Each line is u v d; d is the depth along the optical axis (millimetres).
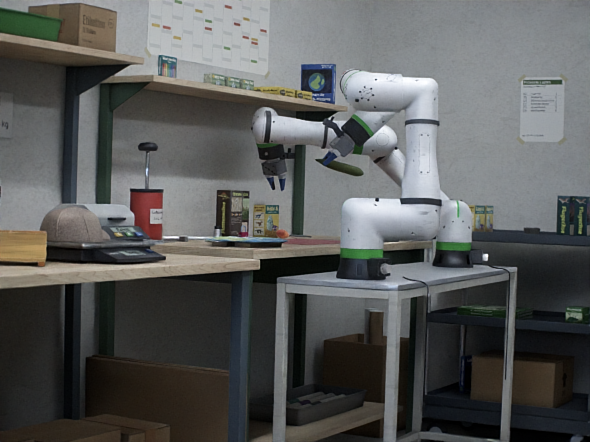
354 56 5683
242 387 3571
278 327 3700
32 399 3820
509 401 4612
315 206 5410
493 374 5099
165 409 3785
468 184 5603
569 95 5350
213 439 3696
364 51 5773
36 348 3830
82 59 3657
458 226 4473
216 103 4681
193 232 4582
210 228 4682
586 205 4960
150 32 4282
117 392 3881
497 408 4999
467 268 4452
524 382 5029
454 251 4476
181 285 4527
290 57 5162
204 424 3711
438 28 5665
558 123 5375
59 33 3570
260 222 4722
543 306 5427
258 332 5027
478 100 5571
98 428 3447
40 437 3285
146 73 4280
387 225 3704
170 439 3778
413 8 5728
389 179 5807
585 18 5303
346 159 5653
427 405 5162
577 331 4821
